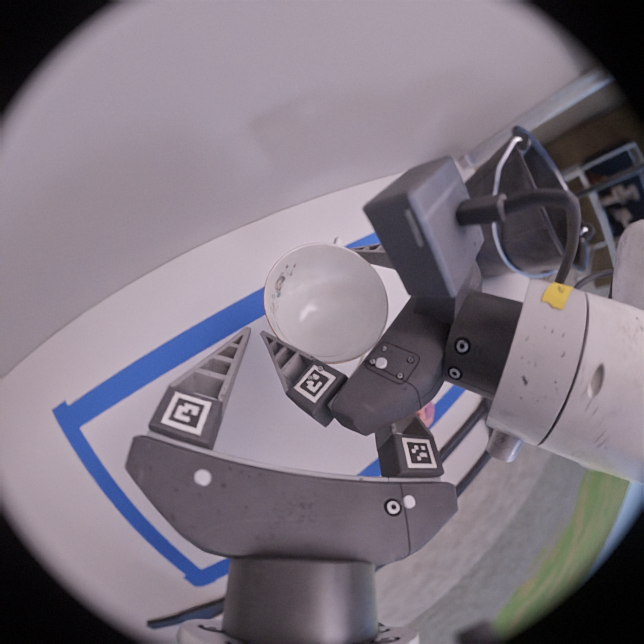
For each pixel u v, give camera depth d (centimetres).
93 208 15.5
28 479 19.4
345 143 30.1
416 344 12.1
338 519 7.4
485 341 9.7
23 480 18.7
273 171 28.7
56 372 26.1
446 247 8.0
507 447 9.7
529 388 7.3
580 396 5.8
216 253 37.6
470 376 10.4
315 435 38.9
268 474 8.2
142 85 9.1
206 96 13.1
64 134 7.9
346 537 6.8
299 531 6.7
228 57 10.6
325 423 13.2
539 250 33.7
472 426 48.2
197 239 34.5
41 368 25.0
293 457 37.2
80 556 19.4
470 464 49.5
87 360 28.6
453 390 49.6
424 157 49.4
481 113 34.6
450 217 8.2
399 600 109.1
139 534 26.0
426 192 7.3
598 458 5.1
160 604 22.5
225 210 31.5
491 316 9.9
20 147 5.8
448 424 48.2
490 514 144.9
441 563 124.1
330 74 16.3
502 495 151.3
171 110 12.5
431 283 8.9
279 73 14.1
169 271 34.8
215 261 37.4
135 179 16.4
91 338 29.3
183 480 6.9
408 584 113.3
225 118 16.3
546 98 32.2
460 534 132.3
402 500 8.5
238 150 21.3
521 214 32.5
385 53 15.2
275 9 8.1
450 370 11.1
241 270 38.6
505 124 44.6
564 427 6.3
